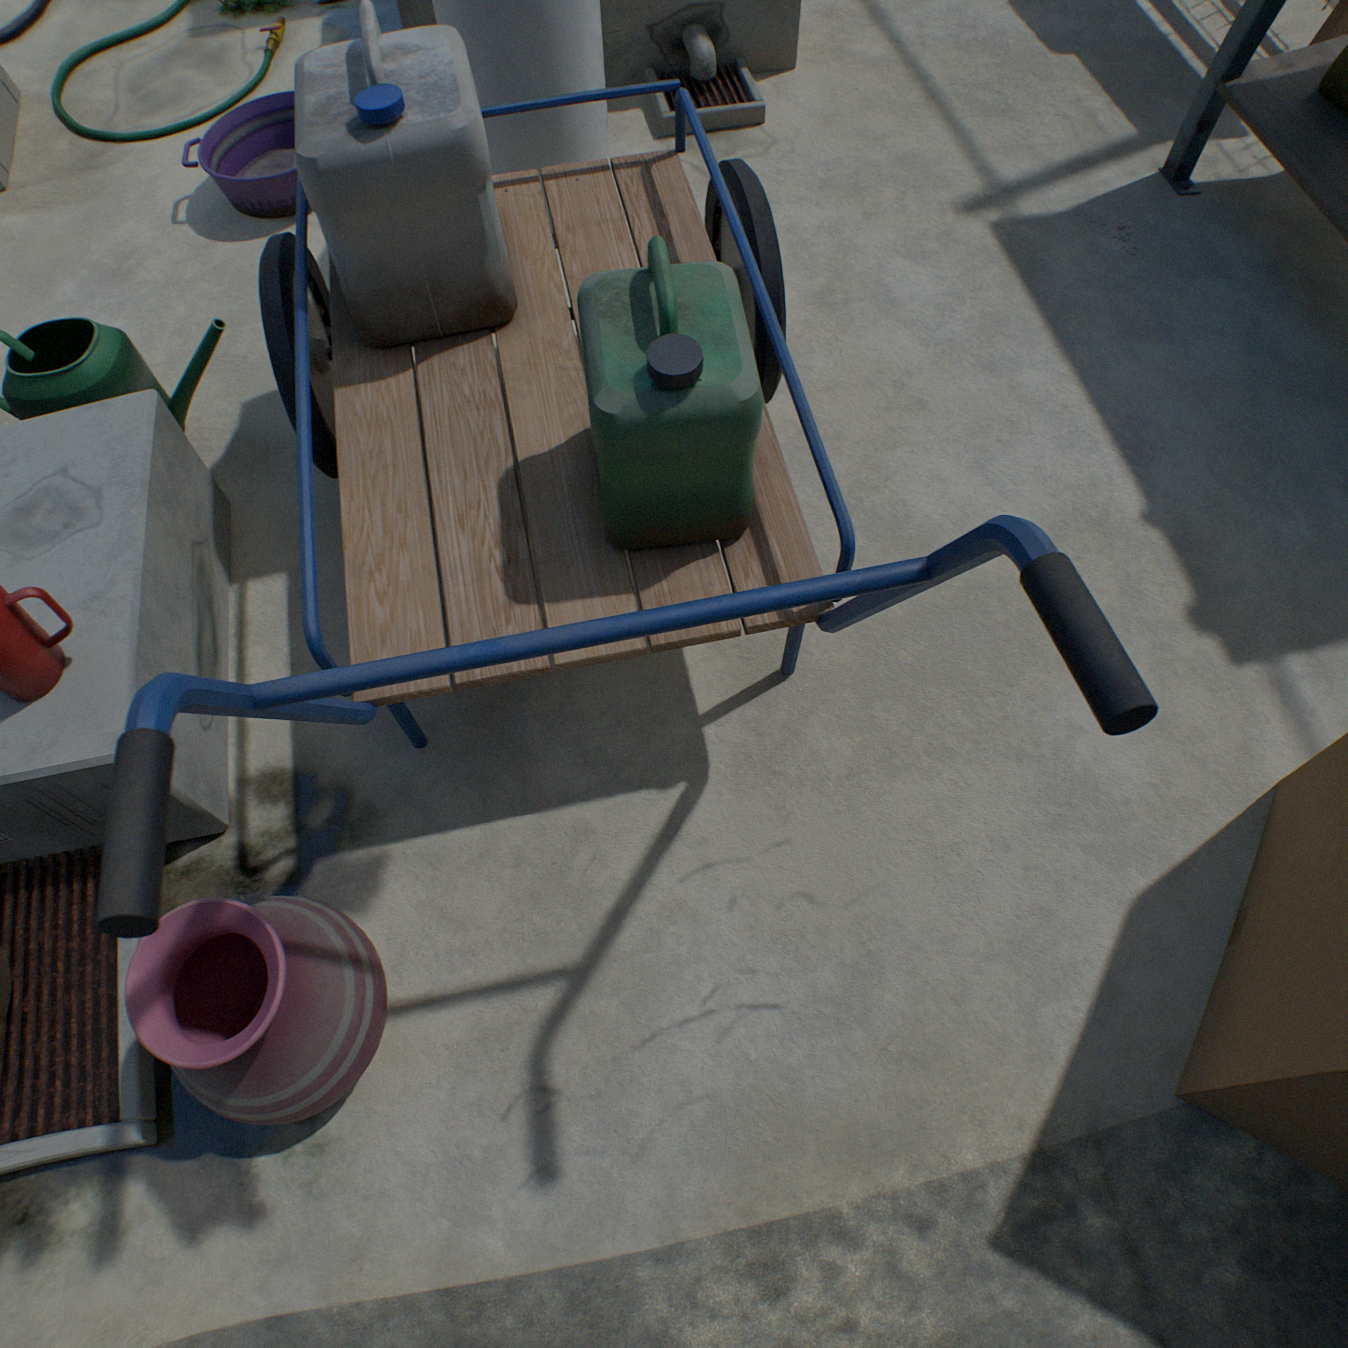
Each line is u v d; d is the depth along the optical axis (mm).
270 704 740
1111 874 1333
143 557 1257
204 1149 1178
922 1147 1176
